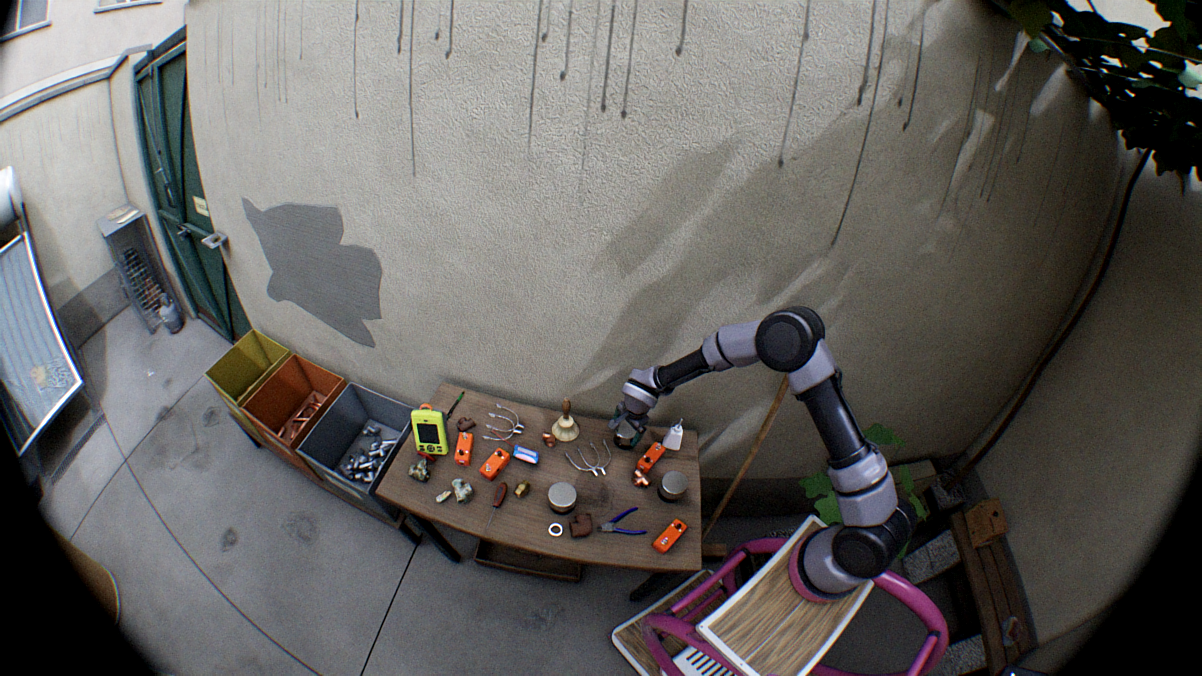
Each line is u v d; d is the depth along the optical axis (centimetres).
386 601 73.2
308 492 104.3
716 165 69.1
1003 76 47.2
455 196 79.4
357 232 88.4
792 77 59.8
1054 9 25.1
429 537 83.6
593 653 71.8
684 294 82.2
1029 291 67.0
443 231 83.8
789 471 111.7
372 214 85.0
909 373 85.5
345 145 77.6
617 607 92.1
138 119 94.3
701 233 75.5
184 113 89.3
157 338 127.4
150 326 125.6
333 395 110.1
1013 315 71.6
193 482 68.5
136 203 127.2
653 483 82.4
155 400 88.7
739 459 109.3
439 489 71.5
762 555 96.6
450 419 93.0
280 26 64.6
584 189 74.8
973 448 99.9
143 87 86.6
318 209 87.3
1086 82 31.3
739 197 71.1
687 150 68.7
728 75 61.7
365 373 118.5
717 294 81.1
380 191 81.7
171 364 119.0
